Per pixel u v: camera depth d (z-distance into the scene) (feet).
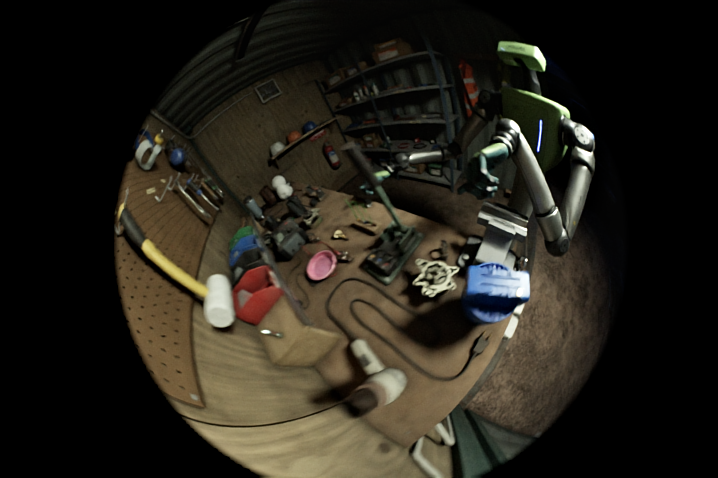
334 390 1.018
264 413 0.358
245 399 0.357
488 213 1.124
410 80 4.028
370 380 0.674
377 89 4.752
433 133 5.558
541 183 0.697
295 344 0.923
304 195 3.514
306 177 7.267
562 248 0.677
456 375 0.831
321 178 7.900
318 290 1.762
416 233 1.730
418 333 1.160
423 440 0.634
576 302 1.613
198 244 0.978
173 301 0.347
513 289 0.605
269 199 3.730
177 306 0.362
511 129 0.661
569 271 2.247
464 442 0.467
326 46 2.995
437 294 1.216
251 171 5.175
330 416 0.661
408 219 1.946
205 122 2.496
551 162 0.802
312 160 7.089
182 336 0.276
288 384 0.750
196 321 0.489
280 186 3.568
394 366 1.048
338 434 0.497
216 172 3.971
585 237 2.125
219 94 1.948
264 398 0.470
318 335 1.077
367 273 1.687
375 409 0.495
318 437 0.395
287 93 4.438
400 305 1.347
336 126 7.065
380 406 0.503
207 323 0.578
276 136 5.265
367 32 2.368
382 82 4.630
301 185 4.050
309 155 6.852
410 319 1.257
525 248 3.522
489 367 2.290
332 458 0.246
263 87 3.397
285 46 1.740
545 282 2.671
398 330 1.232
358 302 1.518
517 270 1.094
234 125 3.627
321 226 2.482
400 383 0.746
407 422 0.682
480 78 2.358
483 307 0.744
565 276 2.291
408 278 1.496
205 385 0.212
